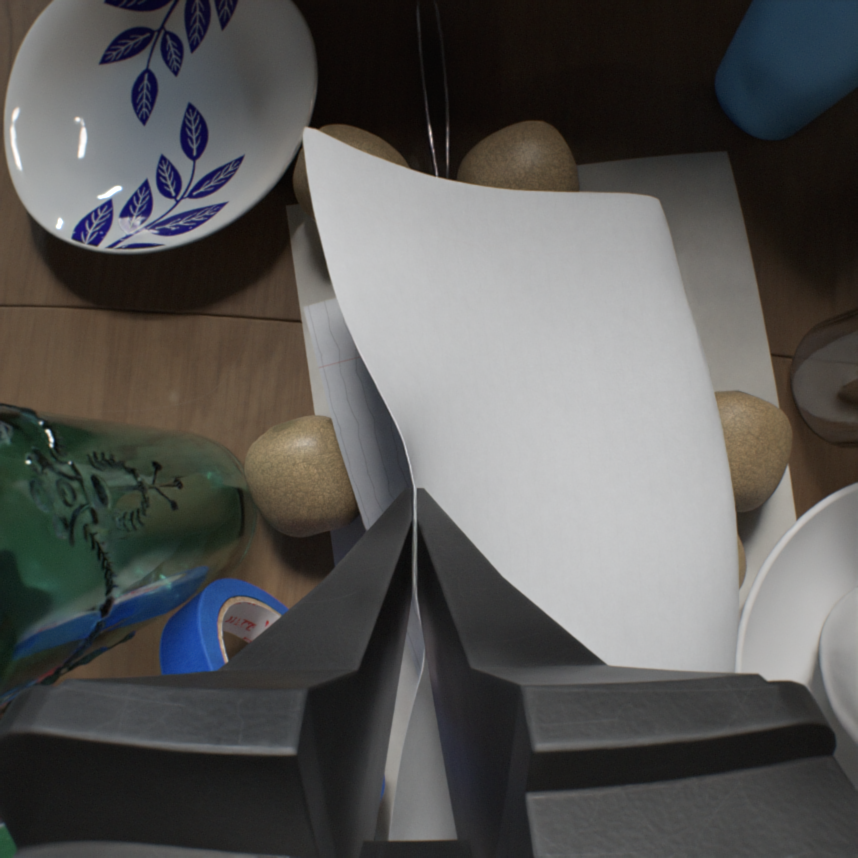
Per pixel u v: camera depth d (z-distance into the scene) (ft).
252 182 0.817
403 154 0.907
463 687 0.248
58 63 0.838
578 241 0.683
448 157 0.876
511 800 0.178
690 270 0.897
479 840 0.237
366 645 0.243
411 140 0.908
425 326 0.560
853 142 0.913
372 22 0.919
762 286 0.898
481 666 0.231
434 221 0.630
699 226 0.901
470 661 0.234
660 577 0.607
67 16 0.827
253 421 0.884
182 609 0.672
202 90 0.882
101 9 0.838
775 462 0.761
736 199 0.904
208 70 0.881
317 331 0.738
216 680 0.185
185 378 0.887
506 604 0.272
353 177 0.579
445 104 0.891
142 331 0.891
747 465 0.753
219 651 0.610
